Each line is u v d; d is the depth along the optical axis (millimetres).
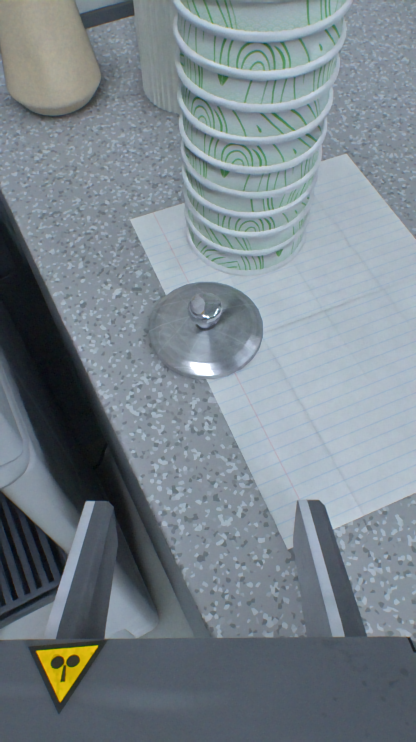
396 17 499
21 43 386
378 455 294
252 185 293
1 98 446
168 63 402
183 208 384
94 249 366
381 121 428
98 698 109
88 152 413
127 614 798
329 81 259
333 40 244
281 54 233
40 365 886
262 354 325
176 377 318
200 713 107
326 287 349
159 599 1102
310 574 160
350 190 391
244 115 258
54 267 359
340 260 360
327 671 114
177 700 109
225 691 110
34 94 412
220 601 259
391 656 117
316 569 153
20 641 119
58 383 949
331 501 282
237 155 278
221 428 302
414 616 255
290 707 108
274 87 246
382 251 363
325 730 104
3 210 627
